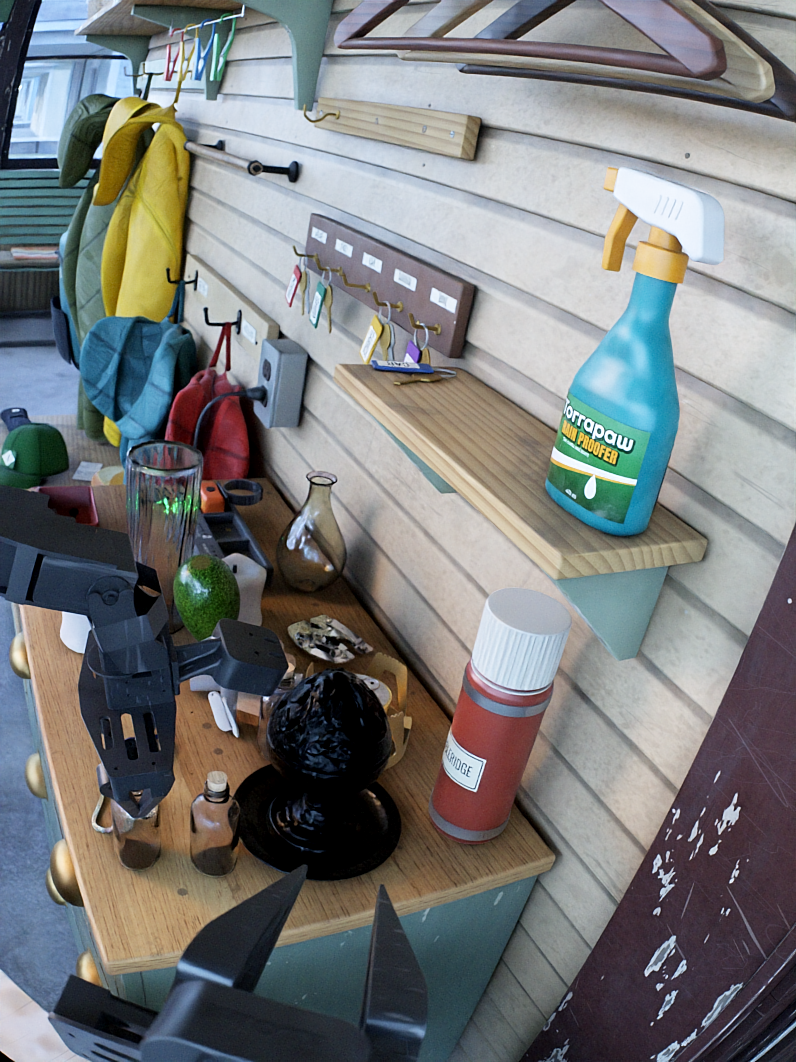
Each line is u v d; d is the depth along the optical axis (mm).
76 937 1198
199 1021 150
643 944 599
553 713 748
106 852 643
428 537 936
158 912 601
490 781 695
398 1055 233
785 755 484
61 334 2361
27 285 4929
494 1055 867
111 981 675
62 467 2068
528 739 685
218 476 1343
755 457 539
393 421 683
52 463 2028
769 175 495
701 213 455
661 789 634
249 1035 150
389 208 957
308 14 1047
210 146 1519
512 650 641
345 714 636
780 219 499
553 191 697
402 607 990
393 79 932
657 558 551
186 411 1319
